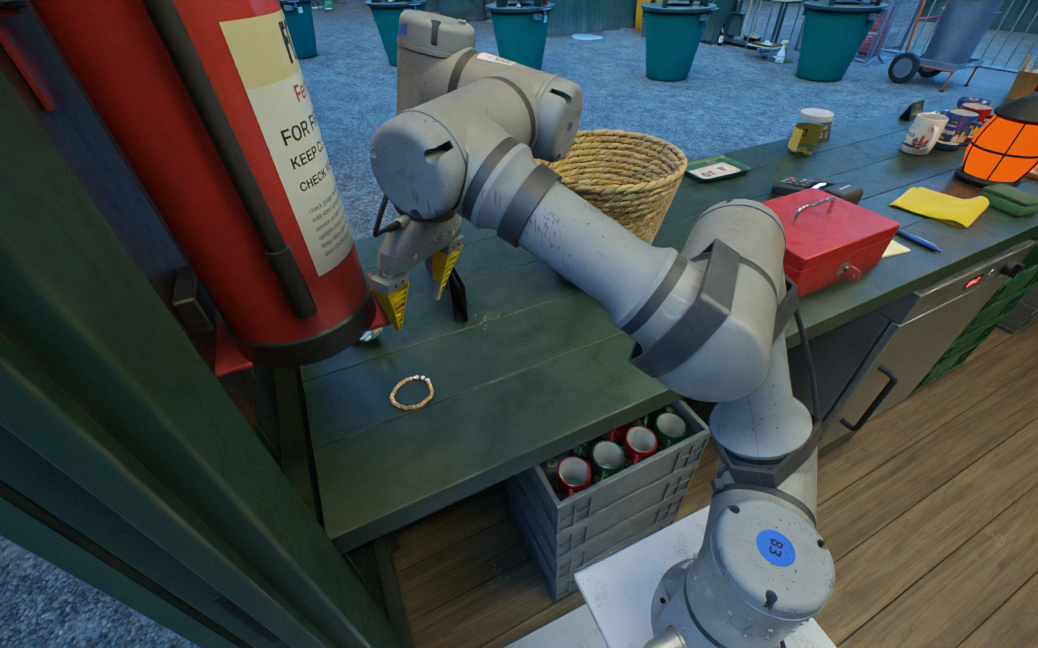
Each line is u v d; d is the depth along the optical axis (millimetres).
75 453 191
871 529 1362
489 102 296
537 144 351
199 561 264
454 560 1313
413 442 572
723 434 434
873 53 6087
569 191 285
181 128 308
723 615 374
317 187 391
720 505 415
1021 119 1006
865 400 1158
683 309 264
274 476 347
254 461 314
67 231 185
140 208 415
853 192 986
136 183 425
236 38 300
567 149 379
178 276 439
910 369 1181
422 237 452
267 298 406
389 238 434
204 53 291
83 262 189
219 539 274
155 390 213
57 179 191
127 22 268
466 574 1283
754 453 410
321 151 396
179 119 305
